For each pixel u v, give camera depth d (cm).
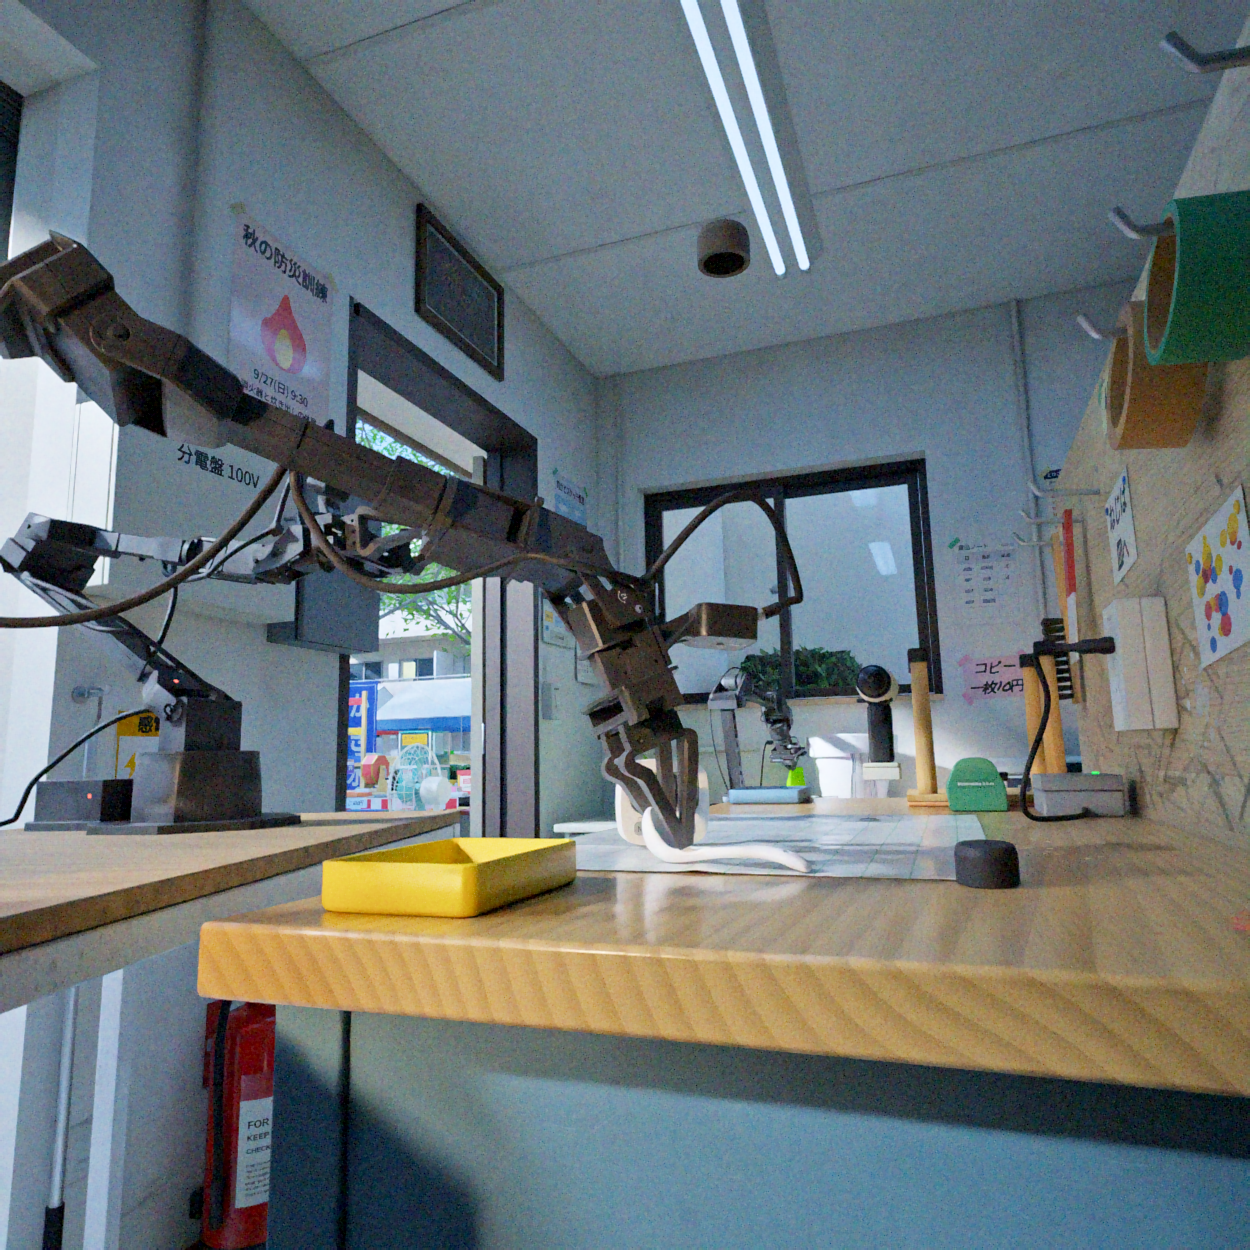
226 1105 143.6
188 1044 149.9
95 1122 111.8
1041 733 86.5
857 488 331.7
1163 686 77.9
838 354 327.7
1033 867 54.9
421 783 324.4
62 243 48.0
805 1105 33.5
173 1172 145.5
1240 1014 27.2
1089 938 34.0
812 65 201.0
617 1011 34.0
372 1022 40.5
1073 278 294.1
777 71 201.7
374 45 192.6
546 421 311.8
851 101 212.3
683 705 327.0
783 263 273.9
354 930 38.9
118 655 99.3
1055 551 130.3
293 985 39.3
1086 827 82.3
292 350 187.3
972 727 293.9
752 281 291.3
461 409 267.4
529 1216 36.7
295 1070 41.0
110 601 141.8
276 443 53.3
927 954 31.8
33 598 135.8
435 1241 38.0
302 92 197.2
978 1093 31.5
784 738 289.6
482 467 306.2
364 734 661.2
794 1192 33.2
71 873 55.0
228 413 51.2
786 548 63.9
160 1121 143.8
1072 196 250.7
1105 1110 30.1
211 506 150.4
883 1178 32.2
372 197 220.0
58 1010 129.0
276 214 186.0
